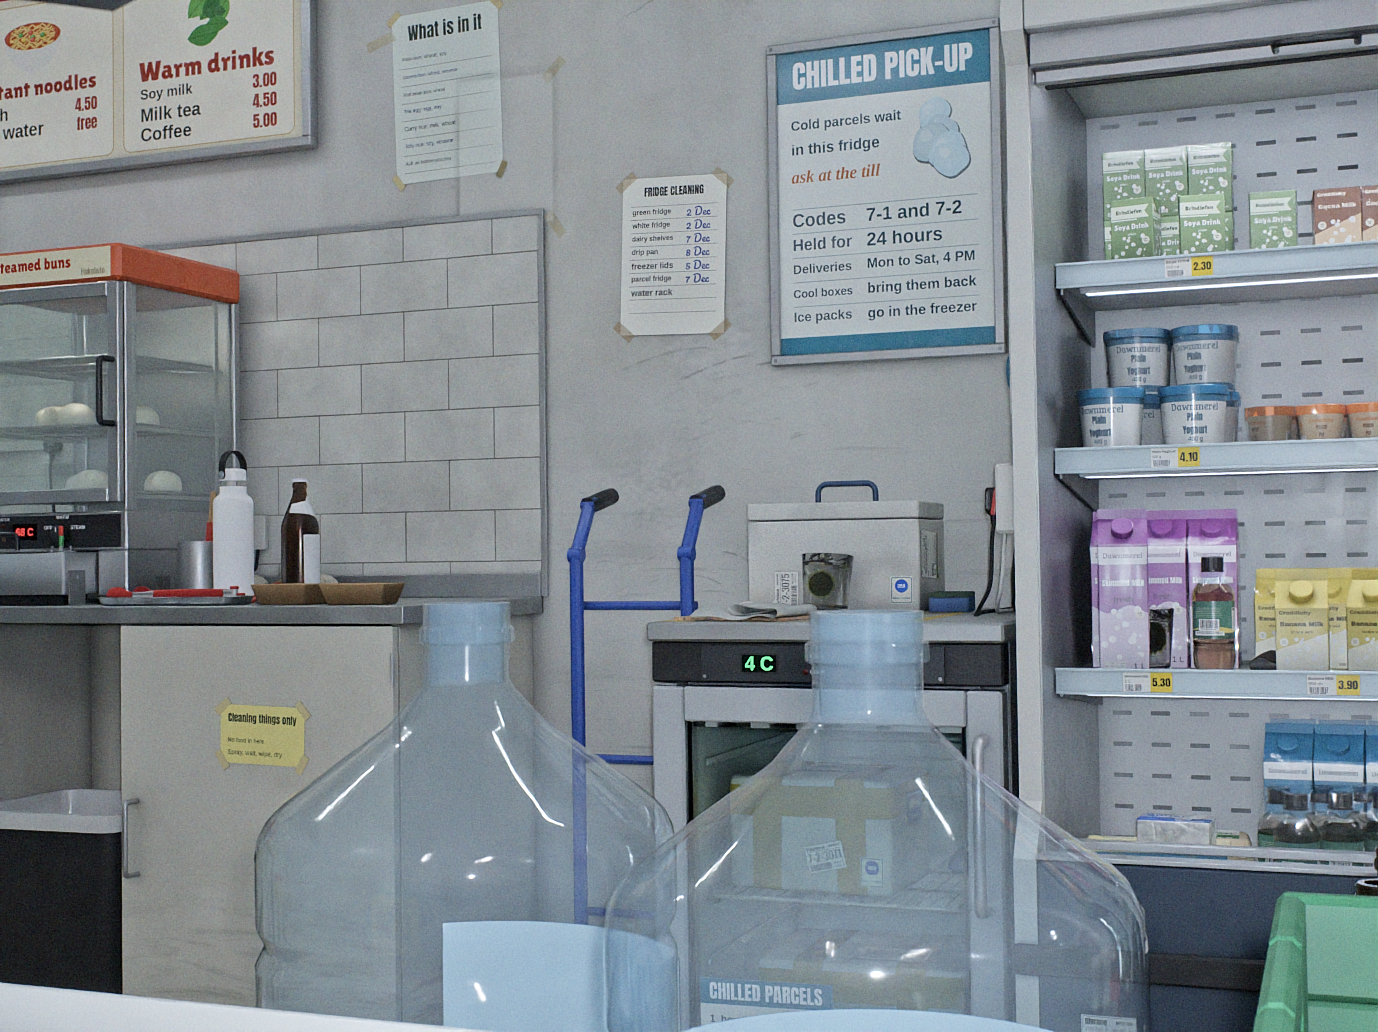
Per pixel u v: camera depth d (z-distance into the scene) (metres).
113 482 3.224
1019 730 2.351
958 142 3.060
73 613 3.112
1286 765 2.549
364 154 3.515
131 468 3.252
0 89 3.840
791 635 2.466
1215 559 2.450
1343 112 2.694
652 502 3.270
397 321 3.472
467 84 3.431
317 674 2.925
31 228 3.823
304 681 2.934
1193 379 2.568
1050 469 2.448
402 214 3.480
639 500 3.279
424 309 3.450
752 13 3.215
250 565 3.231
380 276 3.489
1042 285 2.422
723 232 3.225
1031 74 2.380
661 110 3.278
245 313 3.606
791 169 3.173
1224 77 2.596
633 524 3.283
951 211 3.063
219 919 2.987
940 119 3.073
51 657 3.608
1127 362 2.595
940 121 3.073
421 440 3.447
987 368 3.042
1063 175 2.612
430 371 3.443
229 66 3.618
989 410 3.040
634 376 3.288
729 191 3.225
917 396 3.087
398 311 3.472
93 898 3.161
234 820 2.980
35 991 0.800
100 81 3.740
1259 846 2.386
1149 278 2.468
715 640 2.511
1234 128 2.753
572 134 3.346
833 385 3.144
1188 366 2.573
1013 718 2.425
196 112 3.647
